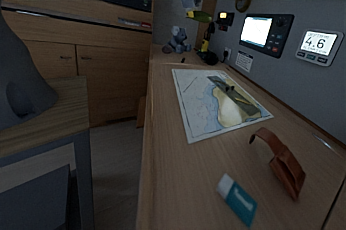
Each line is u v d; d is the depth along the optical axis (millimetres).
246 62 720
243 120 356
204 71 656
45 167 704
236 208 168
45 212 430
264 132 263
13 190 458
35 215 420
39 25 656
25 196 452
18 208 425
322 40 398
